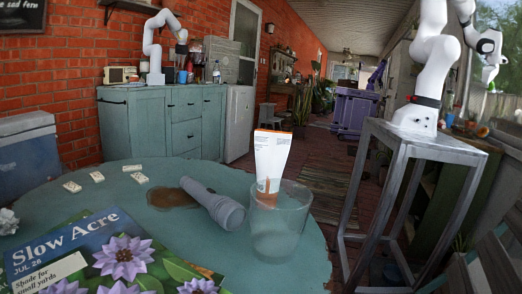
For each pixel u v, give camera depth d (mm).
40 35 822
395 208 1678
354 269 758
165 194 394
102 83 1327
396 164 593
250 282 228
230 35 2655
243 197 415
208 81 2025
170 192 402
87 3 1027
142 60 1494
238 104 2237
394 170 600
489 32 604
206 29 2215
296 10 4619
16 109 800
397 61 2471
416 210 1391
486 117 1040
